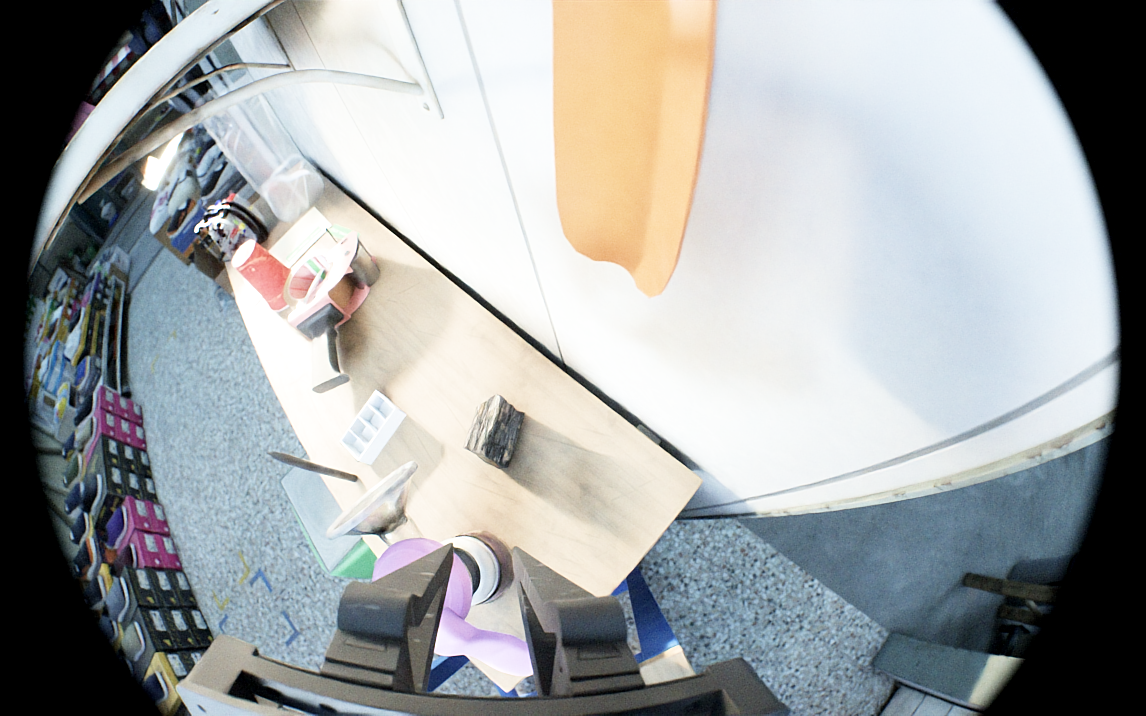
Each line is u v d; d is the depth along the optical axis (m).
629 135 0.096
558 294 0.290
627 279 0.201
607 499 0.354
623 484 0.359
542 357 0.425
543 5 0.093
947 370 0.085
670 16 0.060
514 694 0.728
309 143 0.586
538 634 0.118
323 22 0.179
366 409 0.398
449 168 0.247
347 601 0.078
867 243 0.085
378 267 0.515
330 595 0.971
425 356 0.442
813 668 0.738
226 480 1.174
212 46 0.074
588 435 0.383
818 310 0.118
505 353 0.432
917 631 0.694
